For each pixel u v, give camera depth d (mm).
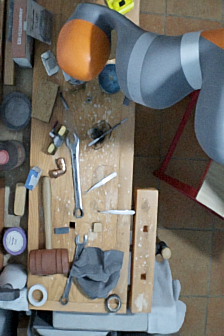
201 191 1402
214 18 2263
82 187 1400
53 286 1410
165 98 881
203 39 821
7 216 1435
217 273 2332
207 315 2340
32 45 1362
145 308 1433
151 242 1423
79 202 1393
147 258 1425
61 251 1355
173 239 2306
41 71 1374
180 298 2325
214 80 786
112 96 1392
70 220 1403
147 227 1450
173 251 2309
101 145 1397
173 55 842
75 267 1387
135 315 1554
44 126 1383
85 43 956
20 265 1427
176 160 2286
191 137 2286
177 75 849
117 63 909
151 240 1422
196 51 820
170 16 2248
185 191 1556
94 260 1405
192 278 2324
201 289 2330
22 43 1225
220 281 2335
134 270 1424
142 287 1428
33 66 1417
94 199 1404
